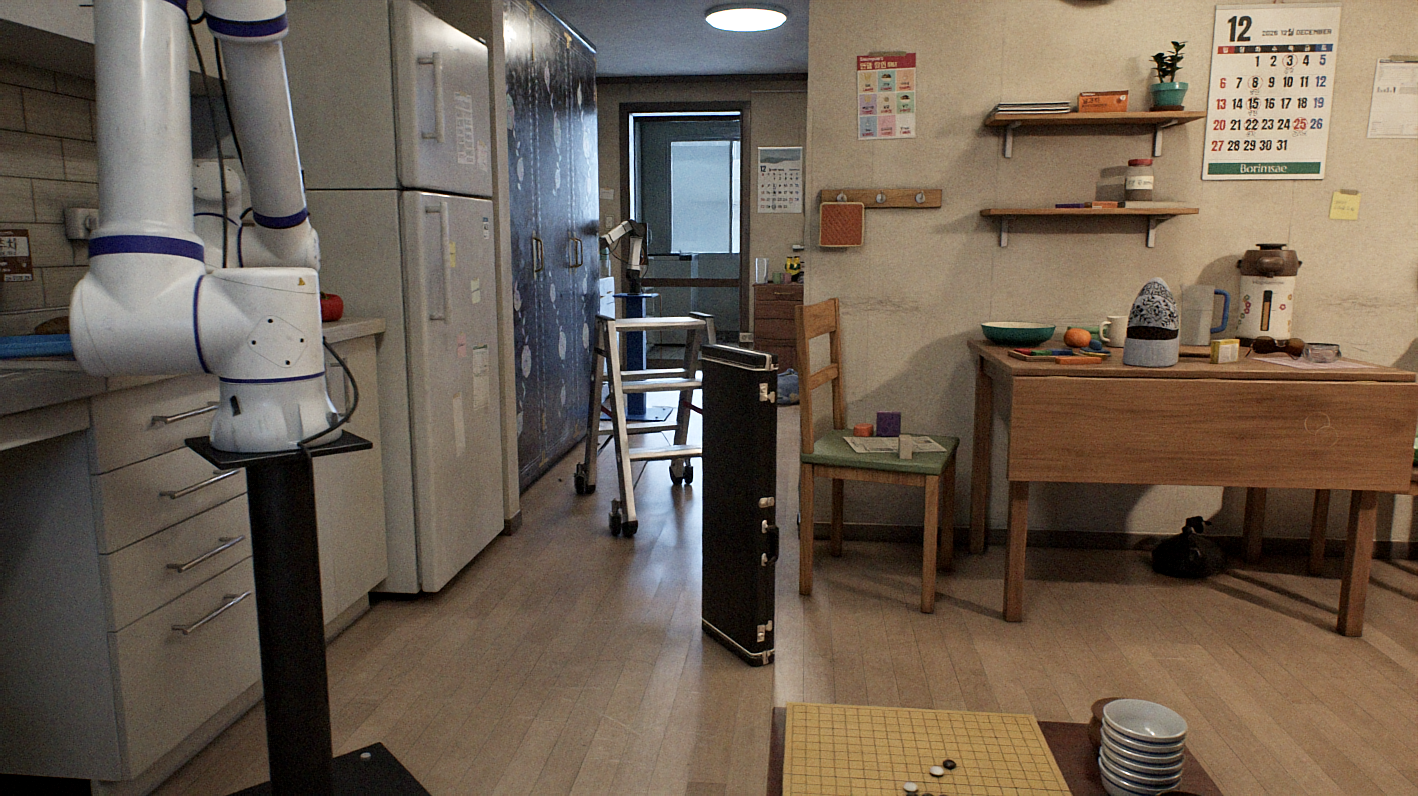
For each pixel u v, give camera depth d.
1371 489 2.396
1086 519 3.240
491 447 3.177
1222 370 2.415
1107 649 2.451
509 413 3.365
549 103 4.111
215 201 1.849
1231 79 2.964
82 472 1.589
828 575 2.991
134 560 1.673
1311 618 2.651
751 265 7.314
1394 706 2.151
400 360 2.630
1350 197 2.985
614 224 7.379
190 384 1.818
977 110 3.067
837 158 3.139
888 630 2.570
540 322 4.030
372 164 2.550
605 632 2.556
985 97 3.058
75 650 1.645
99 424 1.585
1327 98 2.943
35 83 2.115
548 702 2.170
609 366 3.480
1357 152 2.964
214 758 1.935
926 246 3.153
